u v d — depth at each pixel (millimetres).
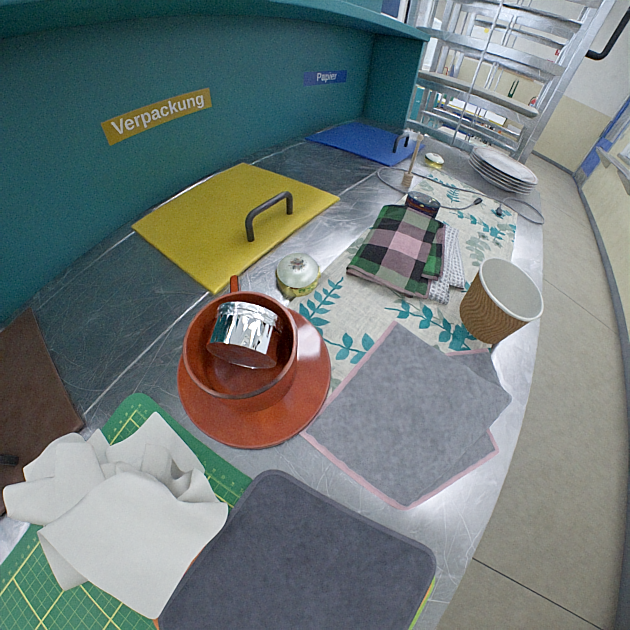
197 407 213
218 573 142
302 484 190
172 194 416
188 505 134
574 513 775
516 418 230
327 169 479
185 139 369
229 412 213
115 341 251
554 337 1334
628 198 1784
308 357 245
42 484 120
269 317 195
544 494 839
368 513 183
